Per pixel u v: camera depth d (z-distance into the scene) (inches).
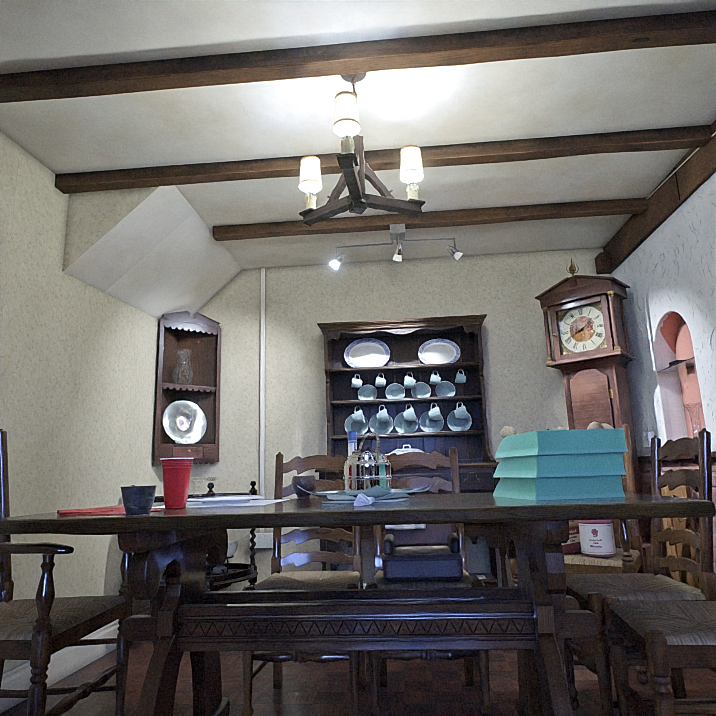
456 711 78.52
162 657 60.35
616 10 70.53
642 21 71.39
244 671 76.43
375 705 74.63
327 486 96.68
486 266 148.77
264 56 74.97
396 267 150.76
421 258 150.34
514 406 140.71
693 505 49.64
